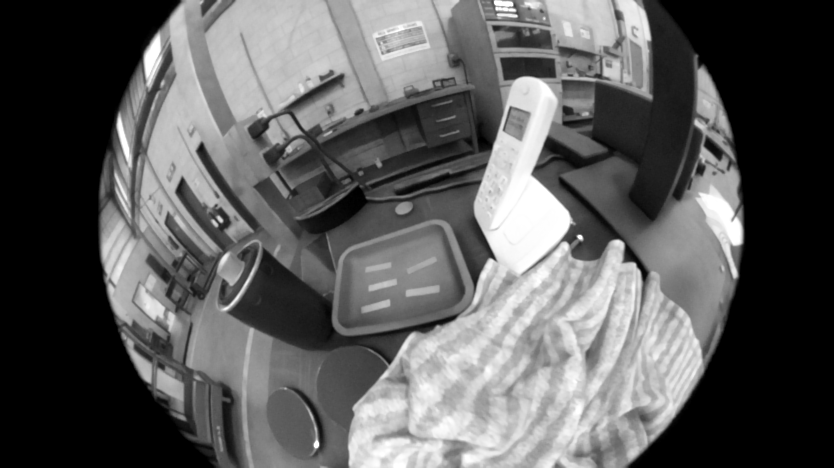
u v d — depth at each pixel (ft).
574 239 0.534
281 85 4.858
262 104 5.050
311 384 0.411
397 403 0.233
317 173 7.889
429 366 0.233
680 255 0.199
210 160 5.770
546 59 4.182
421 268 0.669
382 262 0.742
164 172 3.714
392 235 0.753
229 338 3.531
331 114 6.328
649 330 0.177
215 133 0.517
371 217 1.010
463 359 0.256
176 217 6.078
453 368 0.237
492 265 0.514
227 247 9.809
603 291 0.252
